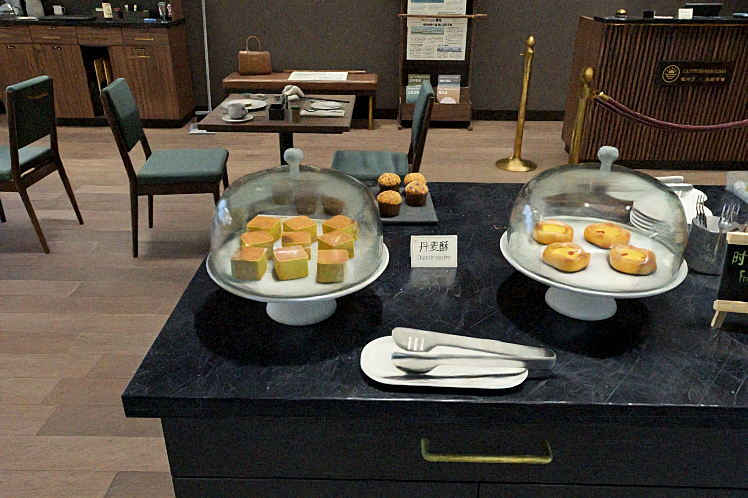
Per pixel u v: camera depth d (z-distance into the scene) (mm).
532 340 950
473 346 891
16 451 1940
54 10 5469
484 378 853
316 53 5698
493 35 5602
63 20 5180
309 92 5427
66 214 3703
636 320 1006
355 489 944
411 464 919
